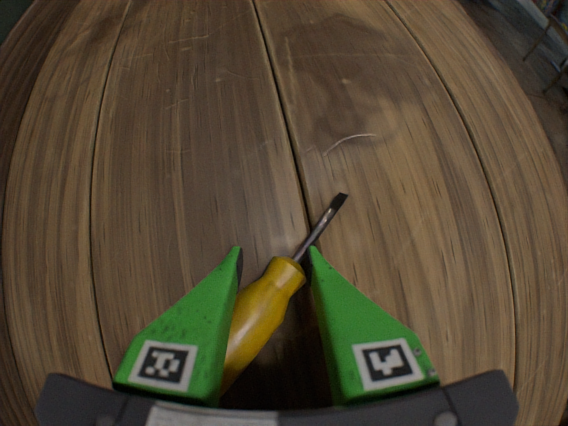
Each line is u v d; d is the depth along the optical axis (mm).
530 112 196
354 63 198
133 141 181
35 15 161
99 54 210
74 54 215
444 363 143
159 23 217
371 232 165
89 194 174
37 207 169
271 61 201
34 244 161
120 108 189
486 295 153
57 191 172
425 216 167
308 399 140
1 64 132
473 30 227
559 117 1267
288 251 162
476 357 142
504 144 183
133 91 193
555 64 1189
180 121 184
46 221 166
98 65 205
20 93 183
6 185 175
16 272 155
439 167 176
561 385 119
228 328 102
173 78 195
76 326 148
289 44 203
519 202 170
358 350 76
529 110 197
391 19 218
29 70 190
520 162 179
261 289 134
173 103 189
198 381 65
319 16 215
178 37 209
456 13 235
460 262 159
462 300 153
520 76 1335
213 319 91
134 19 224
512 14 1710
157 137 181
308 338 150
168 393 59
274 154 177
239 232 165
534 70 1393
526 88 1304
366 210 168
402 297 155
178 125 183
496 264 158
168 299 155
